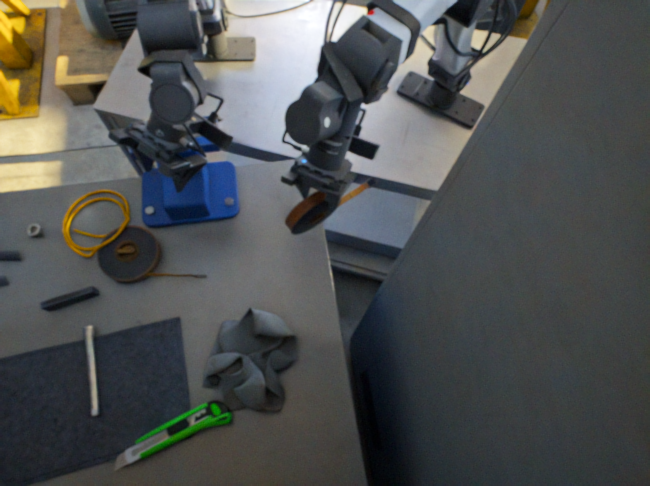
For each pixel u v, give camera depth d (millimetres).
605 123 254
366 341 1162
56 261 854
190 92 562
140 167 1271
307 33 1133
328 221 1547
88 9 1804
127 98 1052
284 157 1007
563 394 326
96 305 822
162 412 749
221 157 1761
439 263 543
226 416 745
